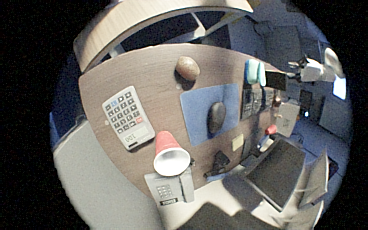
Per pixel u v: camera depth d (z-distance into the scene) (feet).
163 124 0.810
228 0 0.442
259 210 1.040
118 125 0.546
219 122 0.950
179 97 0.787
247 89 1.130
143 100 0.643
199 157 1.217
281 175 0.989
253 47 3.663
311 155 1.554
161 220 1.028
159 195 0.940
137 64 0.499
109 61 0.349
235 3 0.495
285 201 0.591
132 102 0.559
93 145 0.476
